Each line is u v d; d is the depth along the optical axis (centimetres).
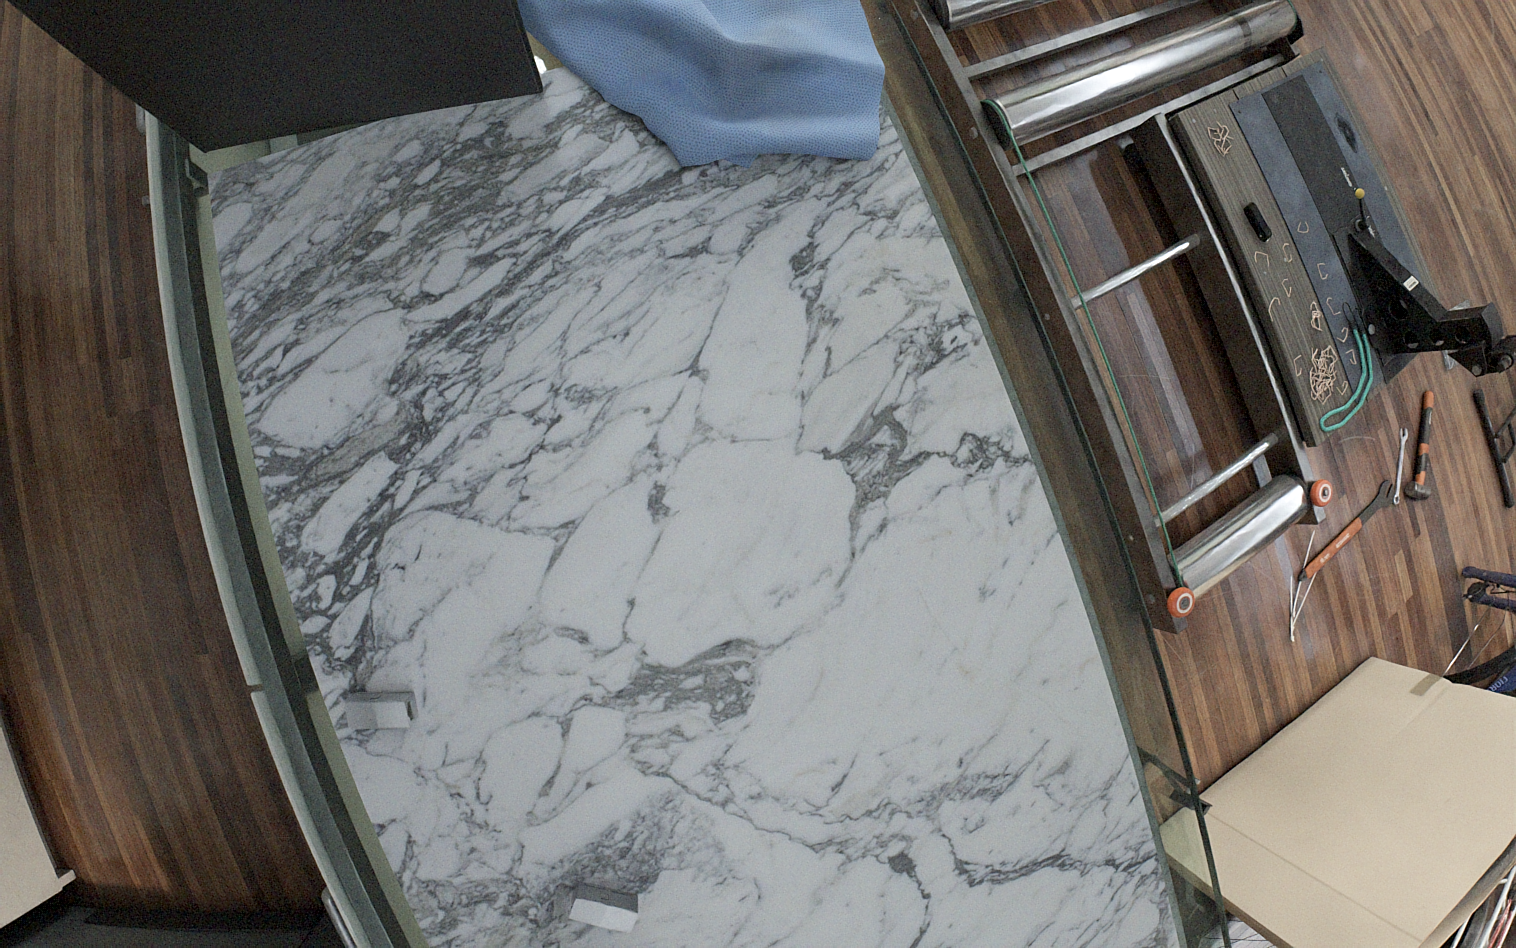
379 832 32.7
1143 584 117.3
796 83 51.9
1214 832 89.8
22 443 125.4
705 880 32.5
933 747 36.0
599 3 49.1
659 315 46.4
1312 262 132.8
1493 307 100.1
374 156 49.6
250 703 110.3
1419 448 130.3
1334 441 133.8
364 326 45.3
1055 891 31.0
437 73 46.2
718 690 37.6
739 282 47.3
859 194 49.8
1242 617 119.3
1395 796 68.0
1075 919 29.9
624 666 38.1
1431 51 179.0
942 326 46.5
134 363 134.9
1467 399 135.7
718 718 36.9
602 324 46.1
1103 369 141.8
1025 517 41.8
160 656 111.8
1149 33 174.0
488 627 38.6
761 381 45.0
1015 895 31.2
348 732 35.3
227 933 82.0
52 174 149.5
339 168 49.2
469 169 49.6
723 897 31.9
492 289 46.6
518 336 45.6
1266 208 137.9
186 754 103.9
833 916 31.2
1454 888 41.0
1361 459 131.6
